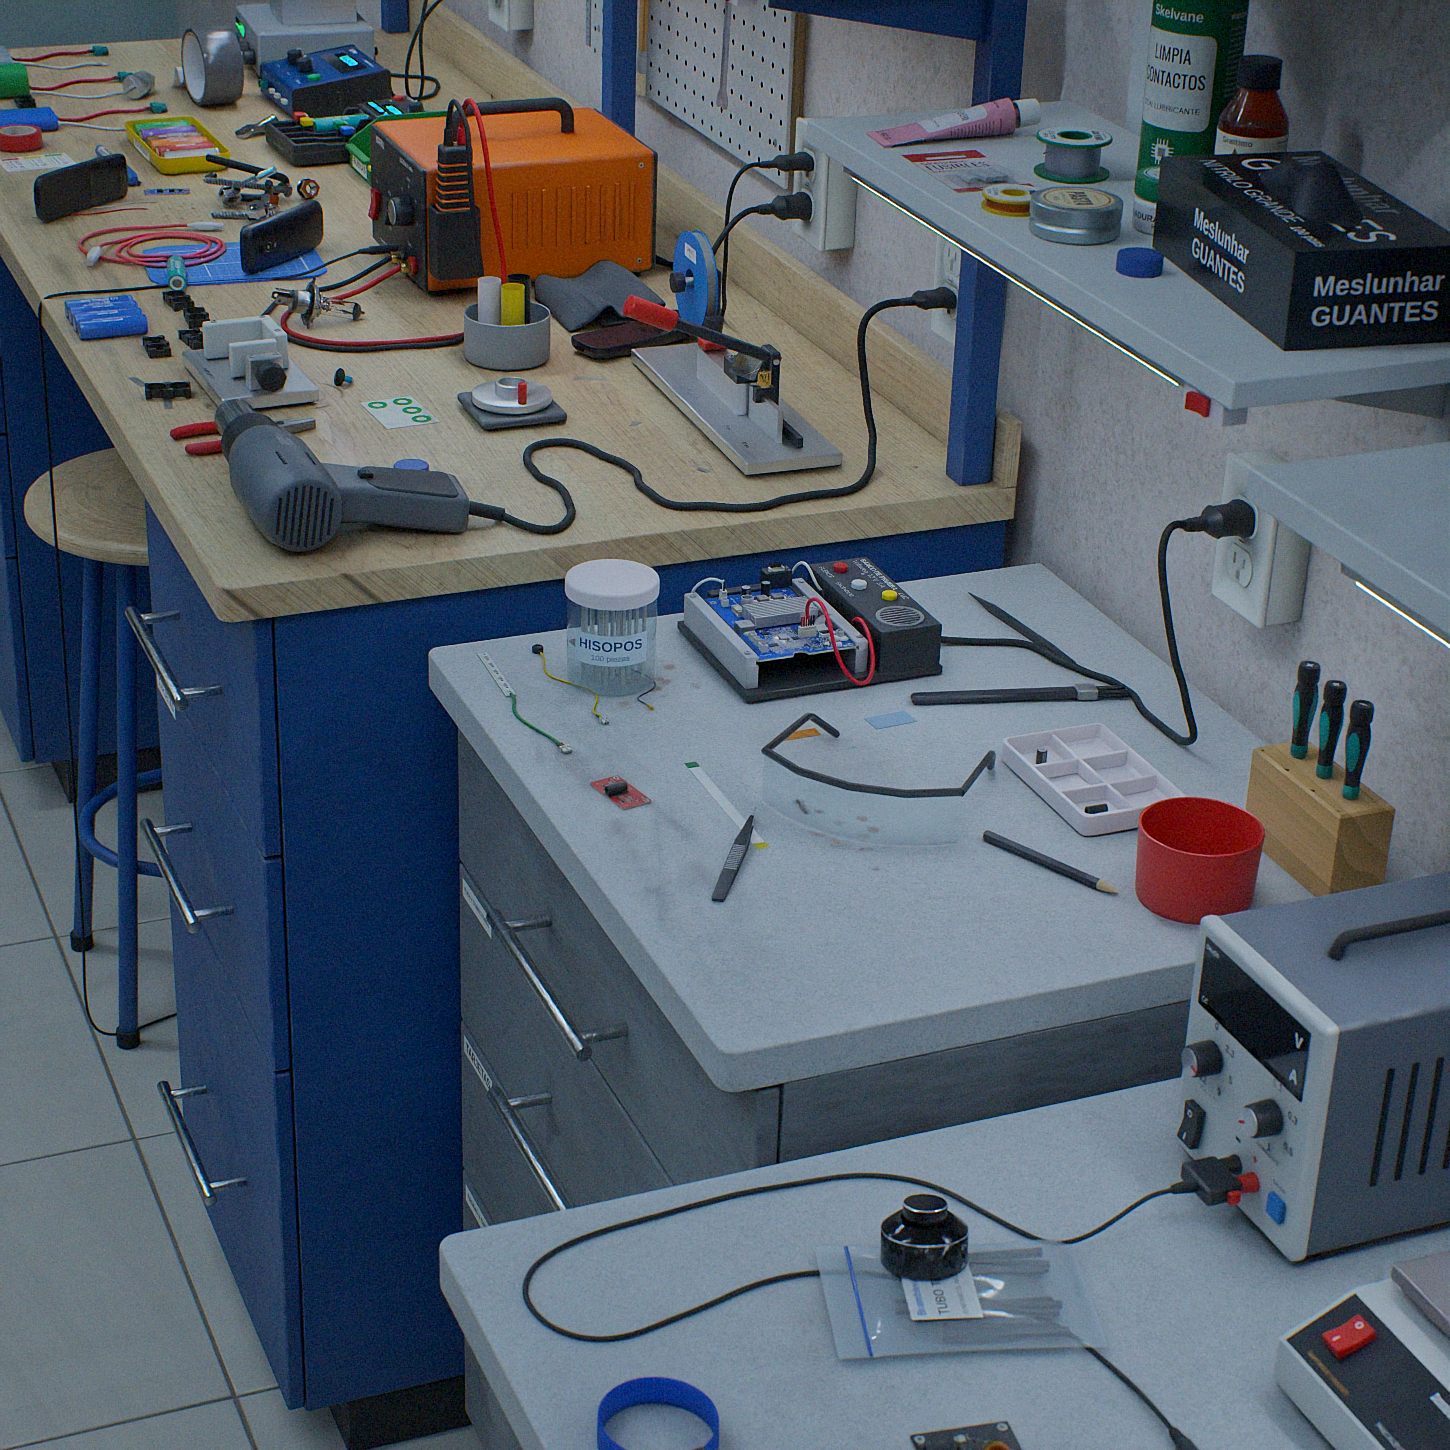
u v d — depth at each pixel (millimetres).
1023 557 2528
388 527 2347
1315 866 1939
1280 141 1939
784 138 2827
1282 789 1964
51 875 3619
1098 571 2404
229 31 3501
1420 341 1753
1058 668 2261
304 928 2396
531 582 2328
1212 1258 1662
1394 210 1793
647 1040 1960
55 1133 3117
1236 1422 1533
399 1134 2523
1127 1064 1881
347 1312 2584
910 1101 1822
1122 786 2058
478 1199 2449
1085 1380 1560
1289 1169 1632
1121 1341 1591
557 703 2177
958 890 1939
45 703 3705
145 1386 2746
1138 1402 1545
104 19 5409
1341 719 1928
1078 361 2385
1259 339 1752
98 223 3077
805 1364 1565
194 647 2503
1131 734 2160
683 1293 1617
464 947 2372
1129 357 2306
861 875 1953
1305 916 1691
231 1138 2681
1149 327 1766
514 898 2214
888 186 2074
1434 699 1984
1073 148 2041
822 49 2767
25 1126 3127
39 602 3643
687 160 3134
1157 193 1902
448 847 2416
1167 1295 1630
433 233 2825
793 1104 1786
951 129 2138
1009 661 2270
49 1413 2707
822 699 2197
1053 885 1949
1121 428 2334
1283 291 1726
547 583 2345
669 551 2365
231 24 5053
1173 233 1881
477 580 2308
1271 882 1962
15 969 3415
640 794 2045
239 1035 2568
